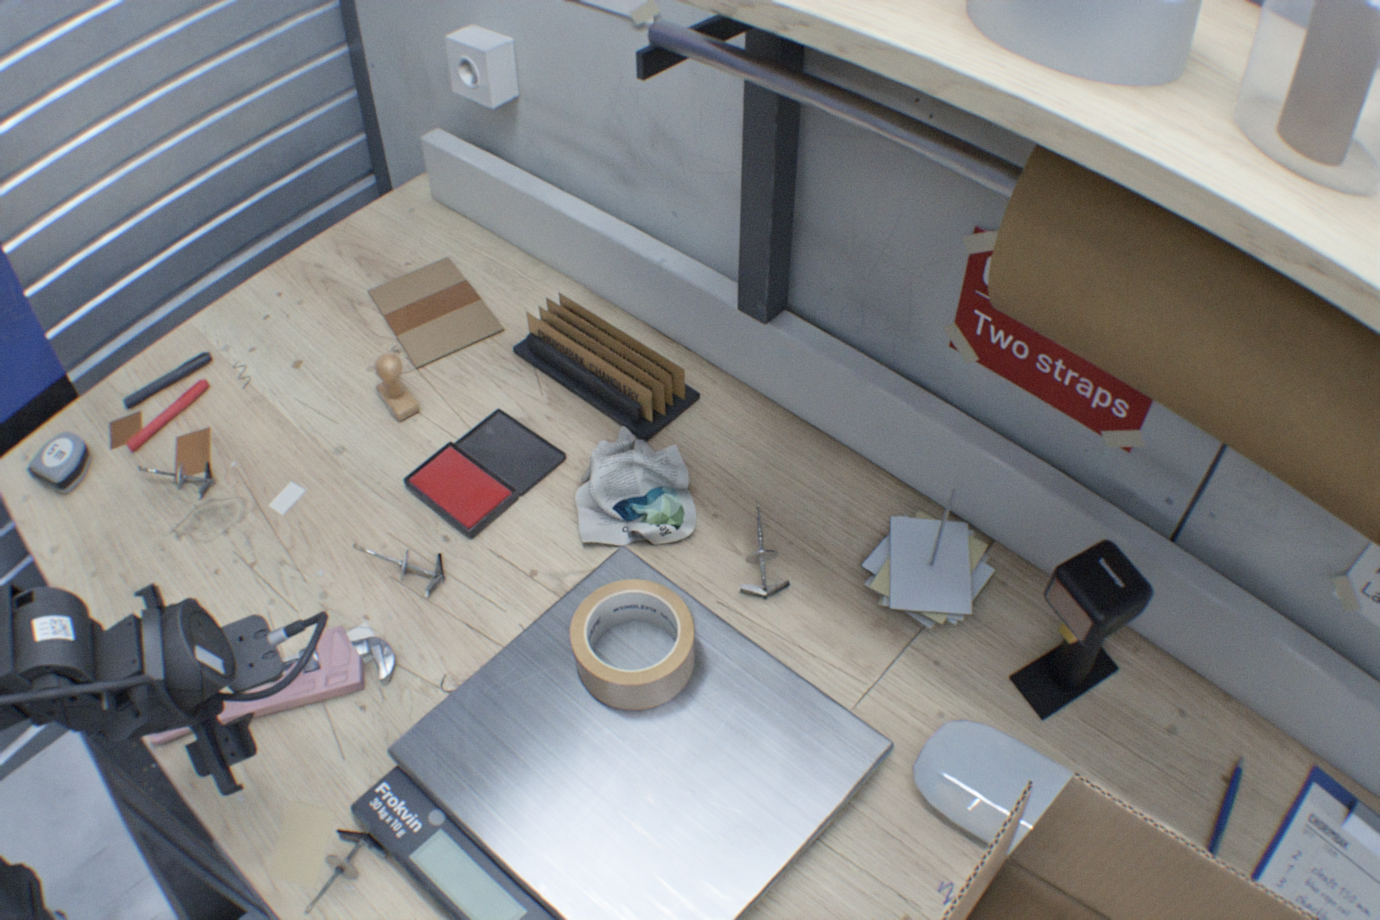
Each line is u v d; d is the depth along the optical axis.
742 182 0.959
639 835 0.778
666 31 0.707
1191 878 0.496
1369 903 0.724
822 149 0.943
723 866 0.760
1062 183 0.504
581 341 1.155
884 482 1.076
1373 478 0.435
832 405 1.081
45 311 1.251
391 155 1.557
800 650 0.946
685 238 1.175
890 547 1.000
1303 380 0.444
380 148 1.567
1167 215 0.476
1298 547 0.801
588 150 1.197
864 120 0.633
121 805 0.953
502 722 0.843
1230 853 0.785
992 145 0.804
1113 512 0.909
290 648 0.942
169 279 1.415
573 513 1.052
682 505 1.054
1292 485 0.500
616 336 1.160
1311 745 0.839
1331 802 0.801
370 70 1.440
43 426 1.143
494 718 0.845
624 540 1.028
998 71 0.436
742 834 0.778
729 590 0.990
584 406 1.150
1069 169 0.502
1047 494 0.929
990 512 1.003
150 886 0.861
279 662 0.655
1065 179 0.503
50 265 1.221
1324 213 0.373
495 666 0.879
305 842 0.810
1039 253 0.522
